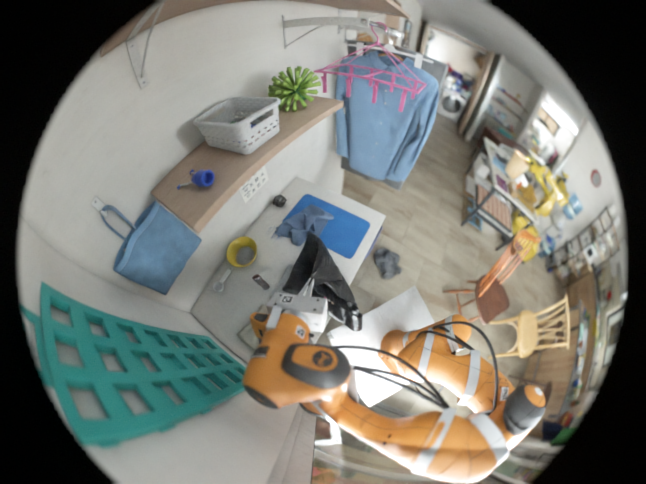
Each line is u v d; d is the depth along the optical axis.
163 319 0.415
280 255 0.759
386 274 1.613
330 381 0.246
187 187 0.316
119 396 0.088
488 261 1.718
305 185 0.910
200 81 0.257
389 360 0.707
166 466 0.057
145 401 0.120
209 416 0.210
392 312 0.810
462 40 1.145
